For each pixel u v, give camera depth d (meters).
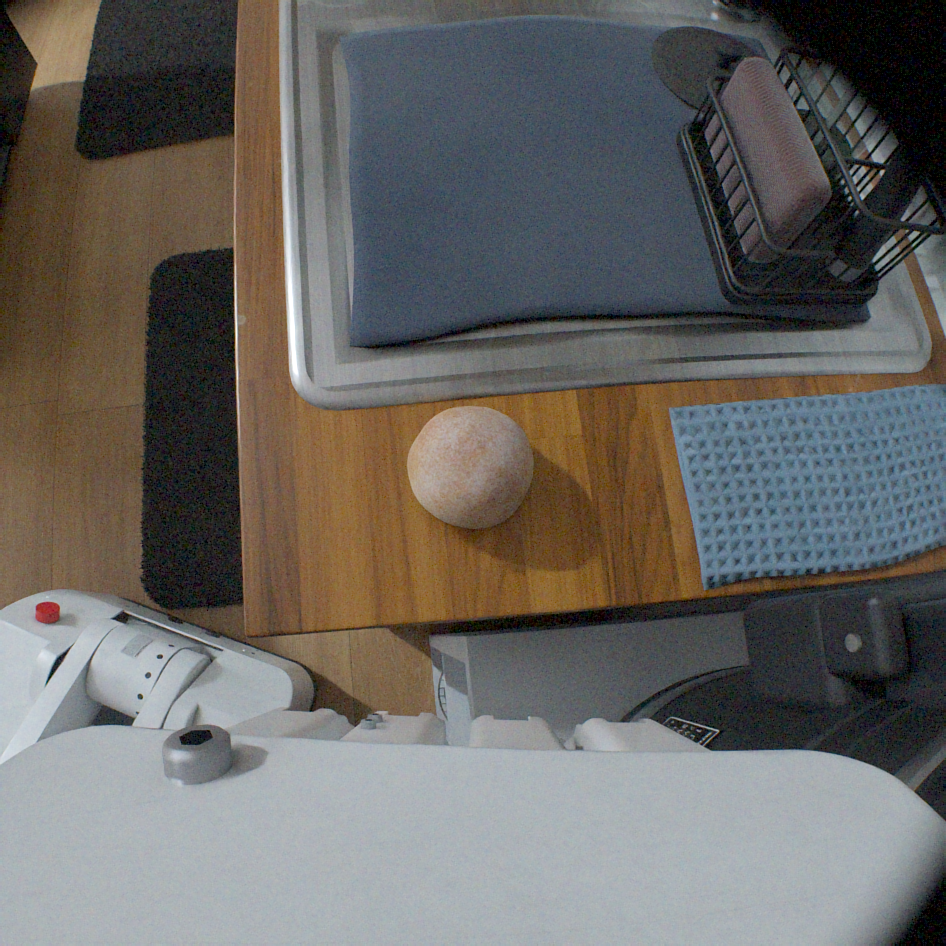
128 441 1.323
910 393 0.338
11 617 0.891
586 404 0.349
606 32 0.399
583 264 0.363
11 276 1.423
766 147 0.291
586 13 0.405
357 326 0.362
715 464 0.335
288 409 0.357
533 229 0.370
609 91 0.388
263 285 0.373
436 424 0.307
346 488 0.347
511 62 0.396
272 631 0.335
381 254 0.370
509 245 0.368
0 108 1.316
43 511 1.304
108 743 0.054
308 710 1.083
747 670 0.363
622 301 0.357
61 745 0.053
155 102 1.484
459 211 0.374
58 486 1.313
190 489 1.282
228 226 1.410
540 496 0.340
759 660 0.278
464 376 0.352
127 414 1.334
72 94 1.531
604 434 0.345
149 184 1.448
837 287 0.348
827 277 0.350
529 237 0.369
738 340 0.349
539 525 0.338
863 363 0.341
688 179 0.369
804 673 0.242
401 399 0.352
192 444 1.294
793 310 0.351
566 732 0.412
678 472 0.339
